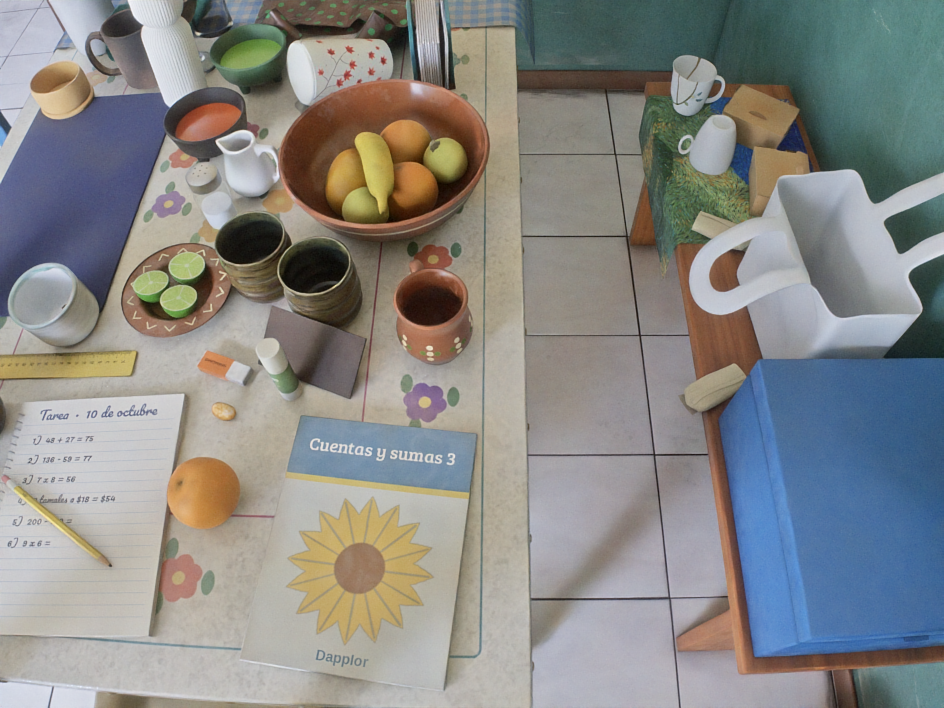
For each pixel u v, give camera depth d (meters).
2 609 0.619
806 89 1.398
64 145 0.959
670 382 1.586
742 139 1.337
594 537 1.408
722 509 0.976
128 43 0.947
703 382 1.051
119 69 1.024
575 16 1.905
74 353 0.774
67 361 0.769
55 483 0.686
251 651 0.594
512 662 0.597
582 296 1.717
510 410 0.725
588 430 1.532
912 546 0.748
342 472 0.680
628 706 1.239
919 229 1.013
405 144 0.832
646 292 1.718
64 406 0.732
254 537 0.662
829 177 0.985
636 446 1.508
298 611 0.612
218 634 0.615
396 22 1.066
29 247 0.860
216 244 0.745
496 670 0.594
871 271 0.941
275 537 0.648
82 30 1.025
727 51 1.888
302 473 0.680
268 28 0.991
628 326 1.668
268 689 0.590
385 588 0.621
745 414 0.926
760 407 0.871
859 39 1.166
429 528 0.648
